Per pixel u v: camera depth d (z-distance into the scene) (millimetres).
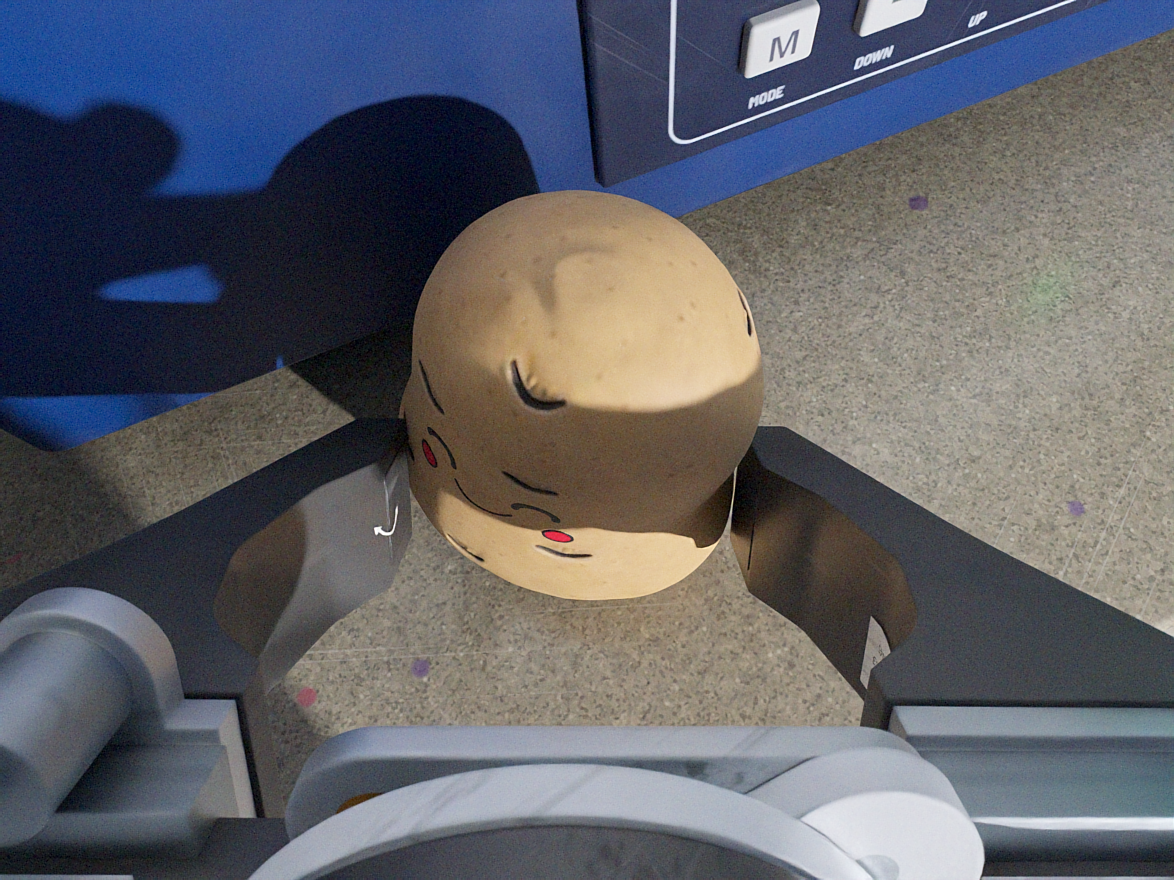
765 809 51
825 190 231
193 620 88
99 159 124
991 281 215
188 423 214
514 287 107
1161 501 188
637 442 107
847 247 222
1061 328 208
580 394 104
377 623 188
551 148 160
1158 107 235
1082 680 83
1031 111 238
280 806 88
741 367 110
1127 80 240
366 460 130
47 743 61
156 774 71
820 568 125
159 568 98
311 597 122
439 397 121
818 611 127
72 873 67
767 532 135
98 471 210
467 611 188
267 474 124
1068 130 234
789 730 59
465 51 133
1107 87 239
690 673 179
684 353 104
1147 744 77
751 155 187
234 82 121
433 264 176
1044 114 237
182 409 216
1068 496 190
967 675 83
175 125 124
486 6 127
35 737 60
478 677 182
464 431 119
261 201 143
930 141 236
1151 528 185
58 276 139
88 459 211
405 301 183
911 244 221
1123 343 205
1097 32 199
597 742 57
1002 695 81
